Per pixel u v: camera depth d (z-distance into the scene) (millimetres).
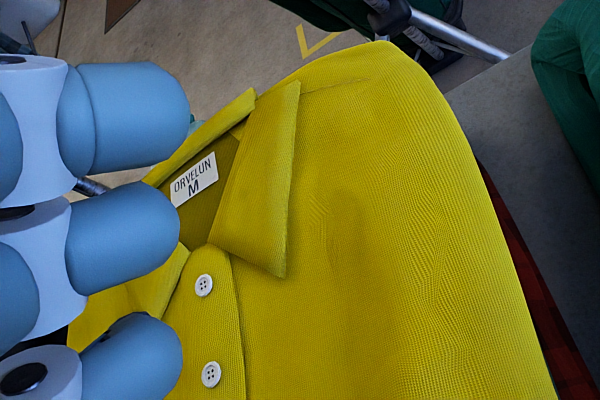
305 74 268
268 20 1893
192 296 254
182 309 257
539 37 284
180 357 139
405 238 196
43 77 93
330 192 228
